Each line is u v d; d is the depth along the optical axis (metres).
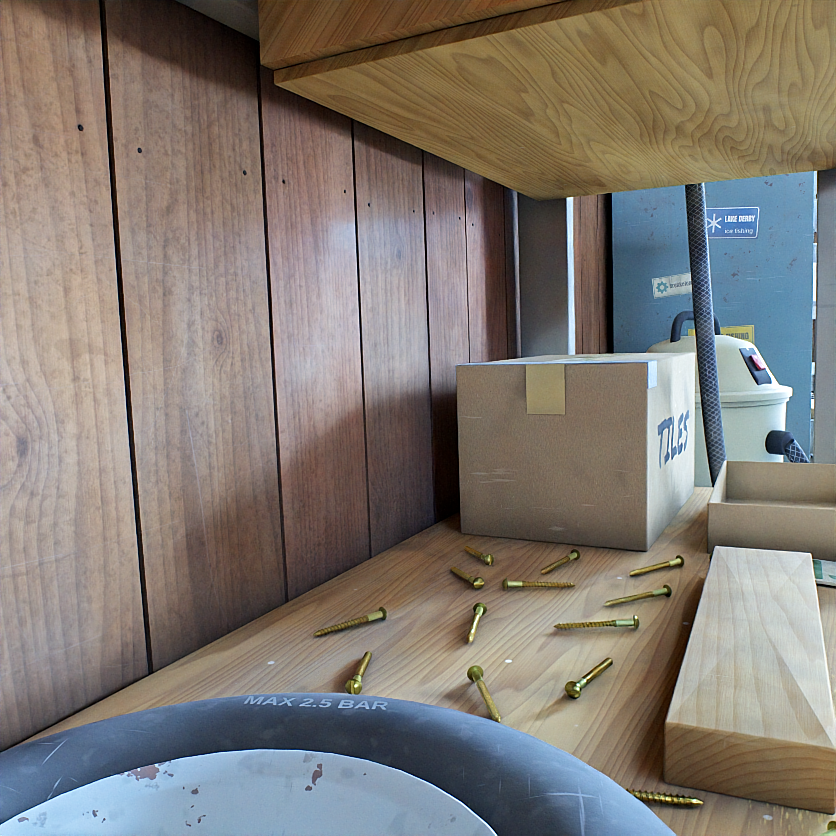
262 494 0.740
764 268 1.759
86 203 0.552
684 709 0.436
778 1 0.518
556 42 0.586
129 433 0.597
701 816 0.396
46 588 0.529
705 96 0.734
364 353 0.904
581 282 1.750
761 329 1.777
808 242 1.710
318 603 0.749
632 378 0.863
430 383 1.063
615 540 0.894
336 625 0.671
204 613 0.671
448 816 0.299
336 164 0.843
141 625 0.607
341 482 0.865
